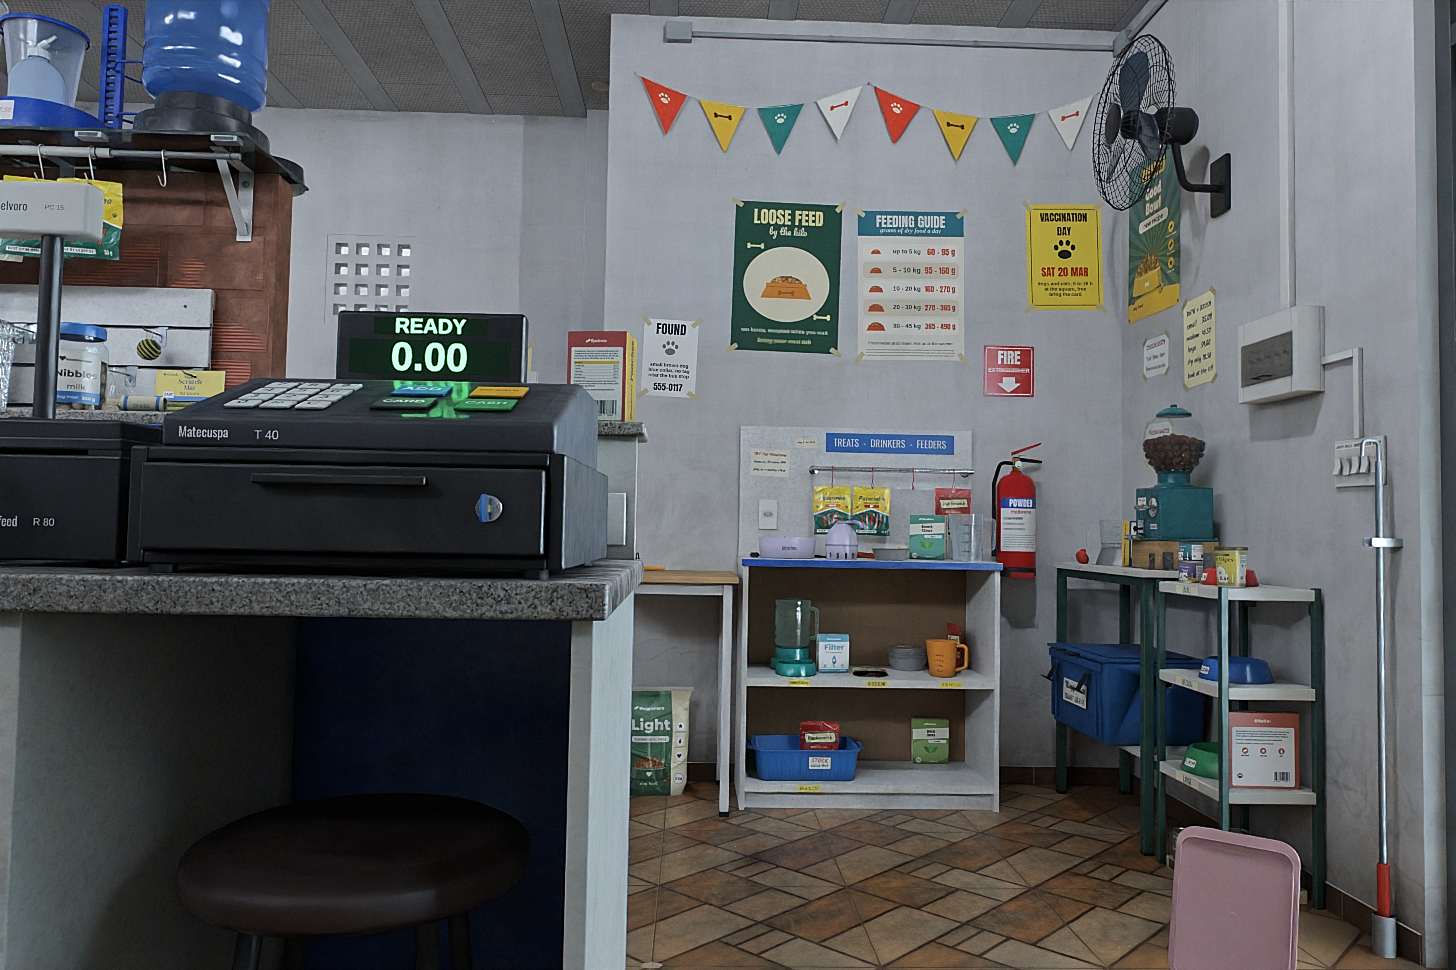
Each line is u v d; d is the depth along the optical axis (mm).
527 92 4803
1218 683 2712
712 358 4000
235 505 837
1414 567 2391
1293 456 2882
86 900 911
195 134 2374
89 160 2396
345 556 848
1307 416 2820
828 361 4014
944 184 4063
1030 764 3967
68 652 877
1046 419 4032
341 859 902
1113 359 4052
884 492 3884
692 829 3287
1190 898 1835
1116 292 4065
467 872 907
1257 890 1780
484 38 4276
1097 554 4014
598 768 900
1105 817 3516
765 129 4049
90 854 916
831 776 3582
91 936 920
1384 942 2383
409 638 1393
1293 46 2919
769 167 4042
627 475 1411
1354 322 2627
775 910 2603
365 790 1382
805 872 2896
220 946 1177
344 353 1089
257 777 1269
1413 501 2399
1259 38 3101
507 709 1393
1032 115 4069
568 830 821
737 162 4039
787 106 4038
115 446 913
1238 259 3195
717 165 4036
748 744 3913
